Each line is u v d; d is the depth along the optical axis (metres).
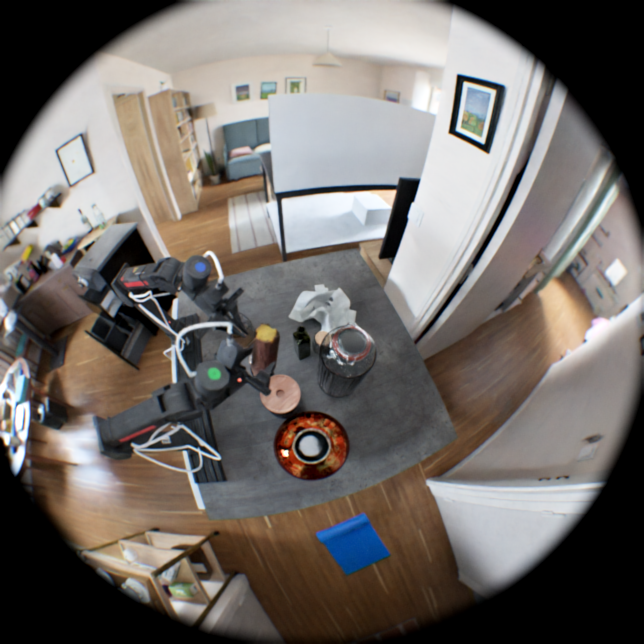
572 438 0.356
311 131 1.071
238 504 0.555
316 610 0.459
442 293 0.803
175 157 2.042
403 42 0.919
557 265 1.538
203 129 2.860
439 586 0.471
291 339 0.941
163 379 1.482
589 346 0.854
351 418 0.762
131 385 1.413
